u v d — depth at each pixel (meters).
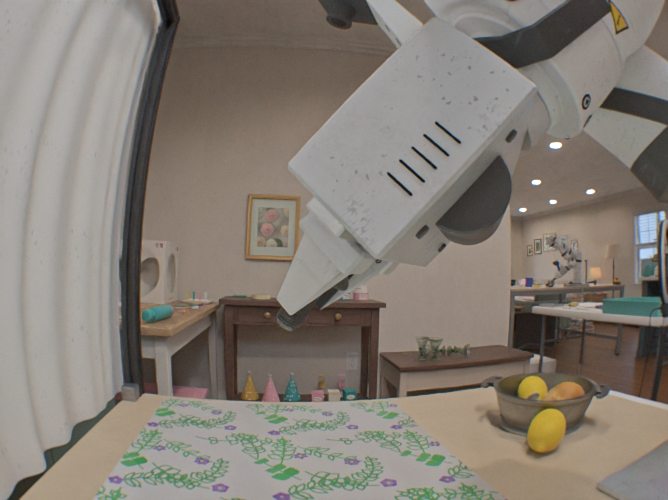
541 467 0.364
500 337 2.600
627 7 0.127
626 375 2.685
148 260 2.250
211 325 2.162
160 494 0.295
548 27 0.124
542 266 9.098
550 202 7.886
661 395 1.955
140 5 0.532
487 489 0.333
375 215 0.133
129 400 0.559
